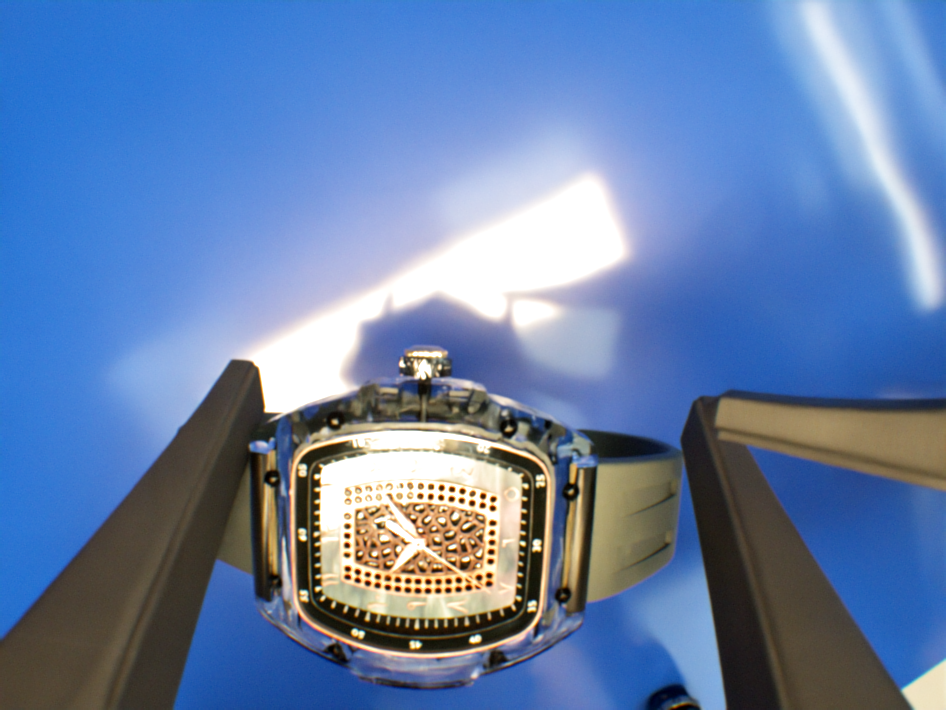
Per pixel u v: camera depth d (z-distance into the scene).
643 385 0.263
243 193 0.247
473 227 0.253
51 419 0.254
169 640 0.072
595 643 0.275
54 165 0.242
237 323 0.253
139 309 0.250
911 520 0.277
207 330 0.253
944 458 0.063
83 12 0.234
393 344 0.257
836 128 0.254
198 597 0.081
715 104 0.251
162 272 0.249
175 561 0.074
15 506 0.257
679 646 0.278
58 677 0.058
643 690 0.280
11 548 0.259
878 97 0.253
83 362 0.252
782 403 0.073
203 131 0.244
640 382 0.263
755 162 0.255
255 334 0.254
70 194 0.243
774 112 0.253
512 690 0.276
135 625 0.066
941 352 0.268
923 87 0.254
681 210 0.256
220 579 0.265
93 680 0.059
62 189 0.243
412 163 0.249
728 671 0.078
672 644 0.277
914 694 0.291
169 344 0.253
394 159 0.249
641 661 0.278
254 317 0.253
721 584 0.085
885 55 0.251
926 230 0.261
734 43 0.249
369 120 0.246
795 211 0.258
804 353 0.265
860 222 0.259
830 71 0.251
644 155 0.252
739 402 0.075
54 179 0.242
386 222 0.251
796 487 0.271
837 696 0.063
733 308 0.261
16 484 0.256
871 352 0.266
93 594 0.067
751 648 0.072
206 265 0.250
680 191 0.255
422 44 0.244
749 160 0.254
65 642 0.061
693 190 0.255
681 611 0.275
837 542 0.276
